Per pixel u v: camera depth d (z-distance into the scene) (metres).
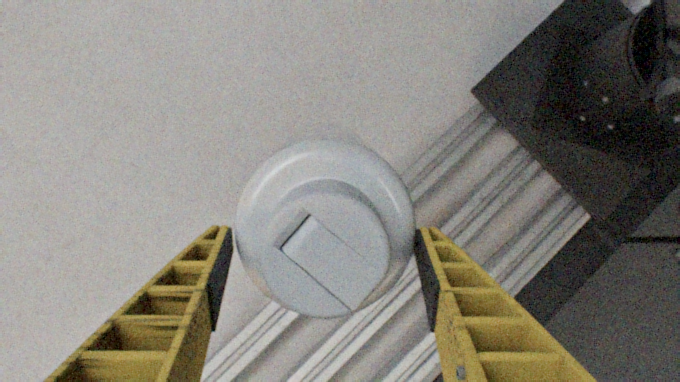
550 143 0.379
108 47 0.392
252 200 0.145
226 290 0.379
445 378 0.117
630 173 0.380
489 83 0.381
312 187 0.129
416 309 0.386
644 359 1.256
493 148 0.403
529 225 0.384
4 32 0.388
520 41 0.414
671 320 1.270
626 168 0.381
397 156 0.398
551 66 0.381
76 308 0.371
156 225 0.381
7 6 0.390
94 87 0.388
